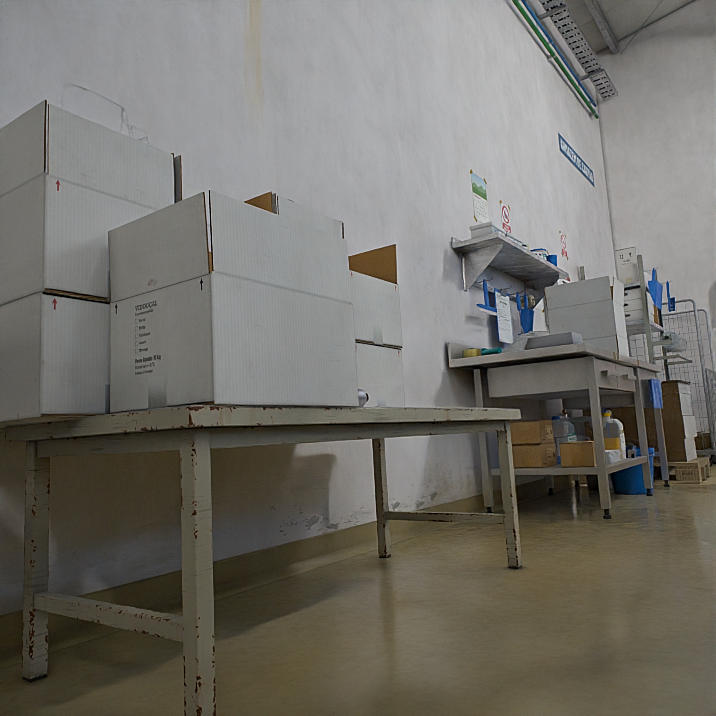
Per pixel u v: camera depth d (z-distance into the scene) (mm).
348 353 1287
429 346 3054
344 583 1881
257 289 1094
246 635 1425
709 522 2615
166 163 1345
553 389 3092
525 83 4853
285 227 1182
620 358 3291
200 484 981
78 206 1158
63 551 1466
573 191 5625
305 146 2432
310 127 2474
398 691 1068
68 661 1315
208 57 2058
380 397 1912
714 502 3221
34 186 1132
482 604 1572
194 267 1036
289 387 1129
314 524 2201
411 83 3248
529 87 4926
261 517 1997
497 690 1049
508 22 4695
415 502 2769
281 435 1154
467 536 2599
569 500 3651
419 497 2802
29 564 1239
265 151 2234
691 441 4556
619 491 3825
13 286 1148
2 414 1136
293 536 2107
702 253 6179
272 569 2000
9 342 1140
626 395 3837
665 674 1077
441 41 3631
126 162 1260
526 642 1276
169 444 1024
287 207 1647
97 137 1212
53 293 1106
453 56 3749
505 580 1808
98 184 1199
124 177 1251
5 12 1513
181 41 1969
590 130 6480
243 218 1094
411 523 2710
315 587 1851
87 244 1164
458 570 1972
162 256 1087
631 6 6323
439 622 1443
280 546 2043
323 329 1229
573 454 3029
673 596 1549
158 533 1681
